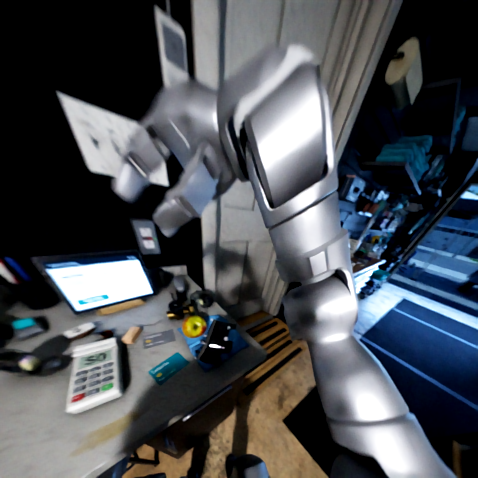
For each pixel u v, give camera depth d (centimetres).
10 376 30.5
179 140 14.5
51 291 49.5
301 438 106.7
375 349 195.3
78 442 25.0
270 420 112.6
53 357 30.3
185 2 35.6
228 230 92.7
